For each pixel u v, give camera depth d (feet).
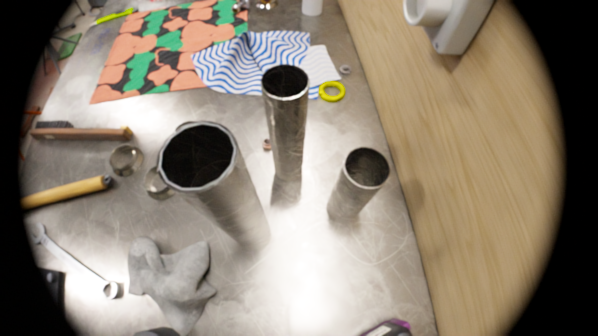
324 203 1.271
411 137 1.159
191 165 0.598
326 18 2.051
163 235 1.194
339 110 1.562
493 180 0.675
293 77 0.866
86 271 1.071
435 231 1.004
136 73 1.747
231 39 1.912
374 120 1.523
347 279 1.099
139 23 2.081
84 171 1.364
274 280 1.100
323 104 1.586
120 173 1.332
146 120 1.537
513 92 0.571
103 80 1.727
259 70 1.732
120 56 1.856
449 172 0.891
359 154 0.903
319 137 1.465
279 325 1.012
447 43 0.697
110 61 1.833
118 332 0.972
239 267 1.126
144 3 2.276
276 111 0.808
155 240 1.181
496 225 0.668
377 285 1.084
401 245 1.167
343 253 1.154
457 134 0.828
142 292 1.033
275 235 1.196
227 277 1.105
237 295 1.069
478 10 0.588
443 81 0.873
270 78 0.848
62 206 1.256
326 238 1.188
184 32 1.974
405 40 1.109
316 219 1.232
